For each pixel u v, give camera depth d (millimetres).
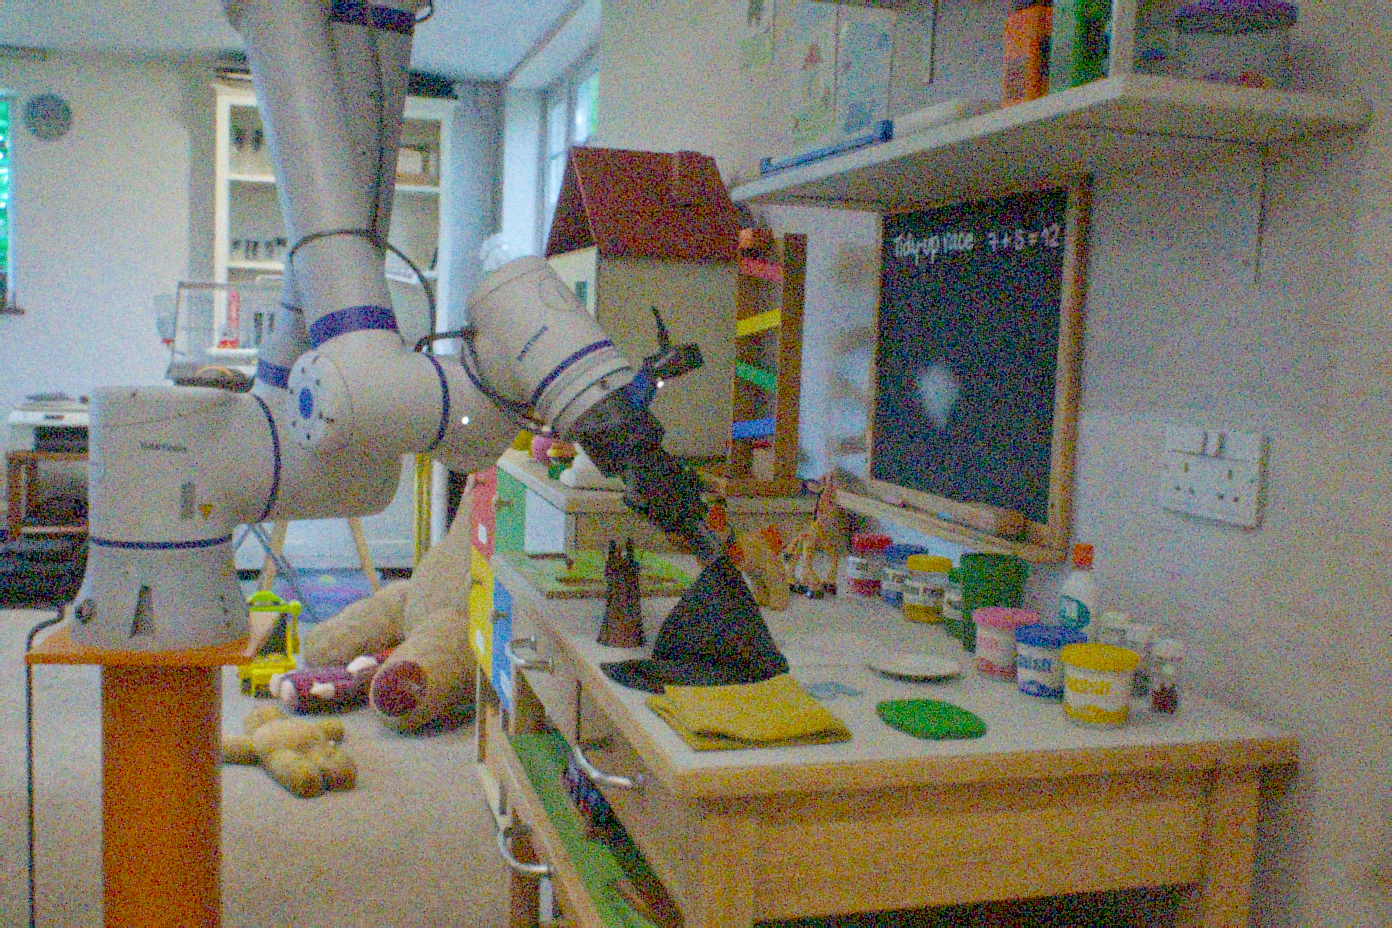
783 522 2125
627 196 2616
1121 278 1489
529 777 1748
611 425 1271
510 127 5800
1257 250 1272
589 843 1530
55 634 1575
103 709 1577
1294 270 1230
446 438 1360
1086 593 1392
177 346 5749
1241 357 1298
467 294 6058
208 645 1550
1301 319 1220
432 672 3536
